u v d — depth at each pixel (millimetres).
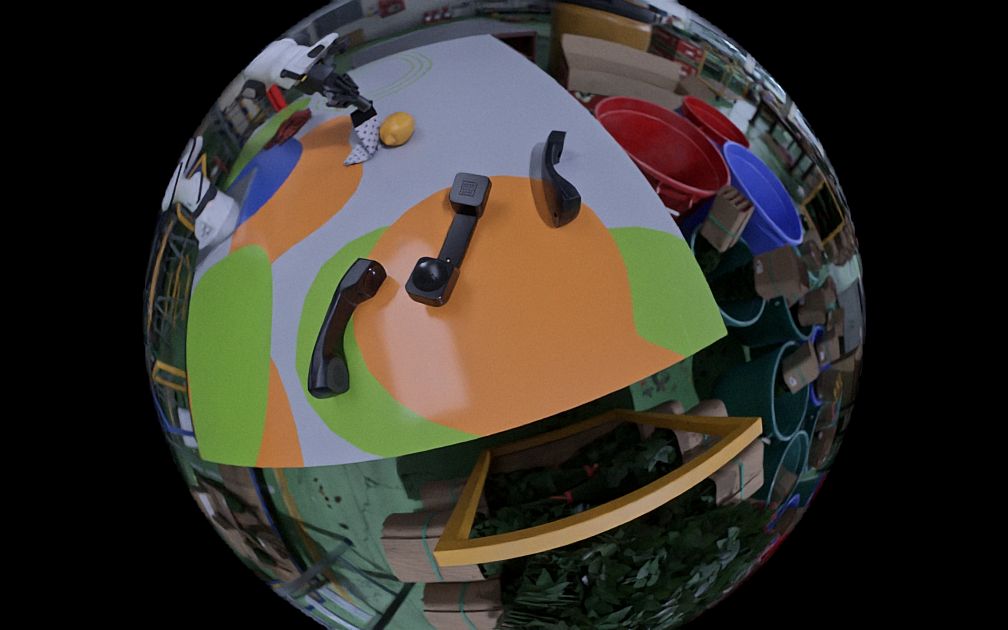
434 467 1051
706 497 367
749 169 875
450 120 500
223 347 361
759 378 746
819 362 670
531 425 1101
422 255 399
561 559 292
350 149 491
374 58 978
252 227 446
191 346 361
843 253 803
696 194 670
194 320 382
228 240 445
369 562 868
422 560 351
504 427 329
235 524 654
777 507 466
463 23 1183
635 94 1337
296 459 308
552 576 287
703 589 147
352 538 913
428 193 434
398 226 416
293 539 850
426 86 567
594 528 252
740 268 787
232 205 473
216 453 287
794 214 704
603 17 965
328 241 415
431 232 410
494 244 401
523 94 532
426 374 349
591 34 1203
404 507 989
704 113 1030
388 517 435
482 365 352
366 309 376
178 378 1106
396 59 690
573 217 380
